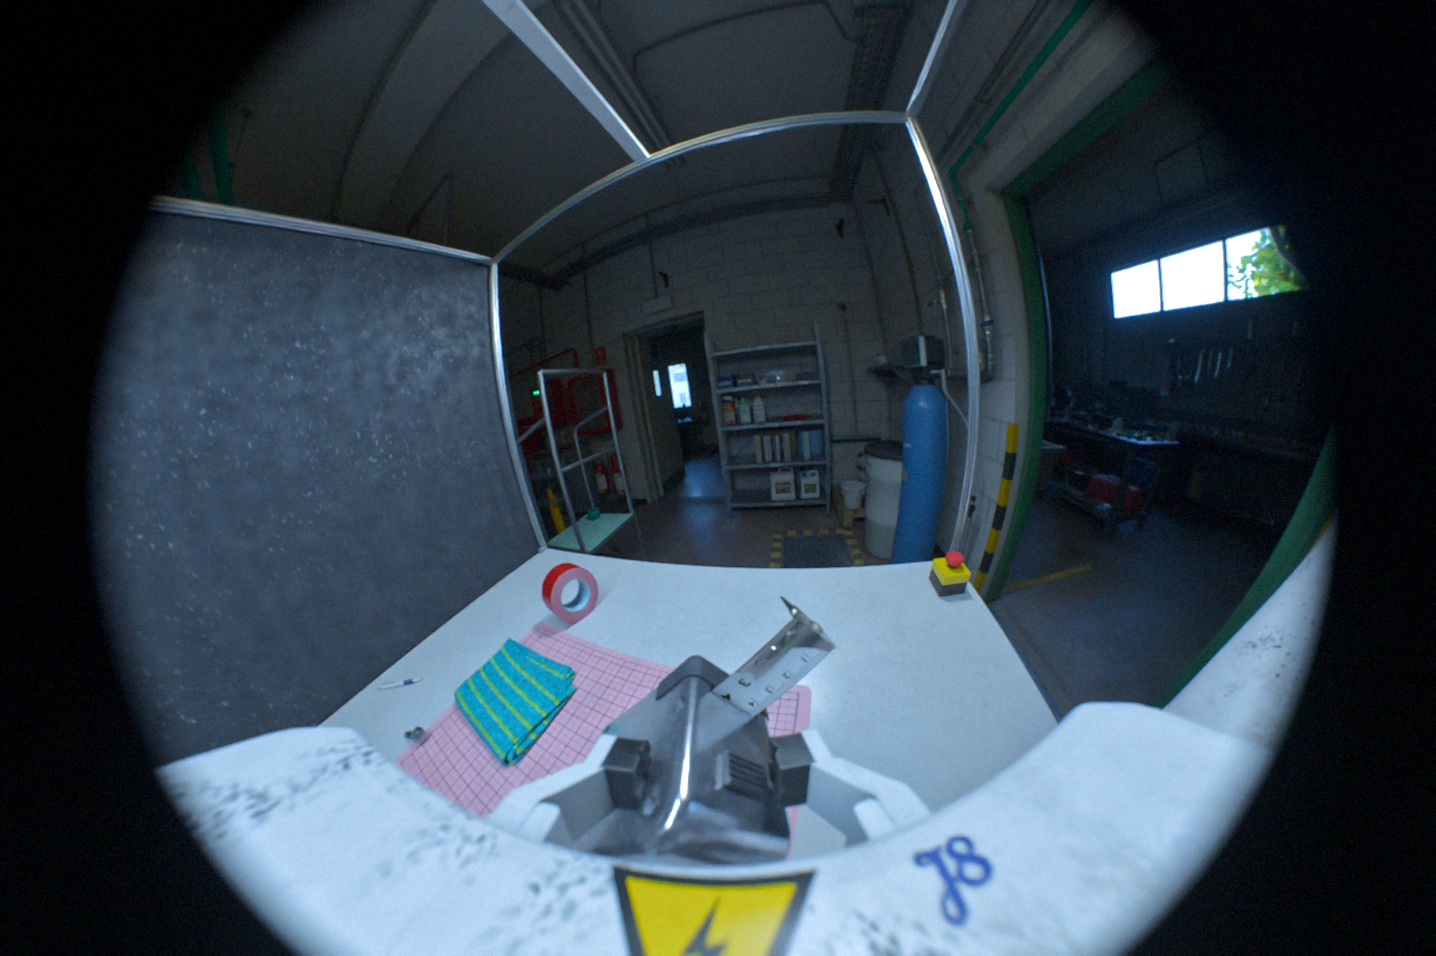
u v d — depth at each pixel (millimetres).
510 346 3226
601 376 2769
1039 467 808
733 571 668
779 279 2216
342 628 214
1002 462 835
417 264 342
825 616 468
